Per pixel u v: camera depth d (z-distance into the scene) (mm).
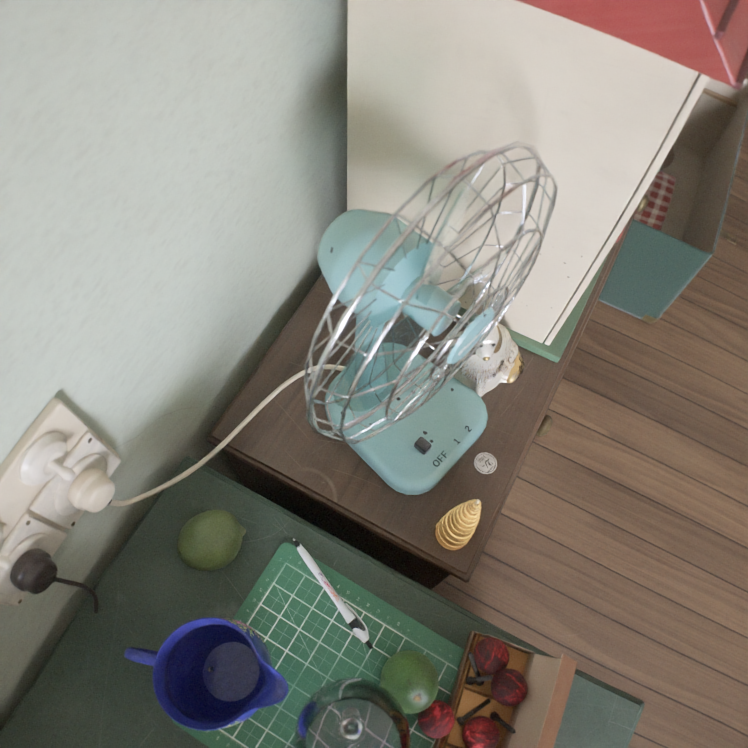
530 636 1348
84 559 664
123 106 403
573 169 547
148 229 498
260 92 550
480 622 648
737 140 1593
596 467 1516
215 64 470
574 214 591
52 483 512
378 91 582
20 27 297
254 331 802
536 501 1477
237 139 554
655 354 1655
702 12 358
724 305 1730
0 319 394
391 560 901
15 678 626
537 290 712
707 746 1243
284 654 626
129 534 744
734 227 1859
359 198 733
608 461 1524
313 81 629
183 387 691
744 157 2002
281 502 959
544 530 1448
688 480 1506
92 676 614
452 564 689
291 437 749
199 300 631
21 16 295
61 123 361
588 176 545
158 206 496
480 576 1401
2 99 310
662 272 1501
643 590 1392
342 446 746
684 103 441
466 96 538
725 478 1509
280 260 771
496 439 753
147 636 633
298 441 747
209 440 752
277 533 680
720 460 1529
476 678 587
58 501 527
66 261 428
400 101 580
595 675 1314
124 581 656
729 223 1865
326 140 729
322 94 662
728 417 1580
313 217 804
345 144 787
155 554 668
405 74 550
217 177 555
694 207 1846
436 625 643
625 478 1506
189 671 599
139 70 398
